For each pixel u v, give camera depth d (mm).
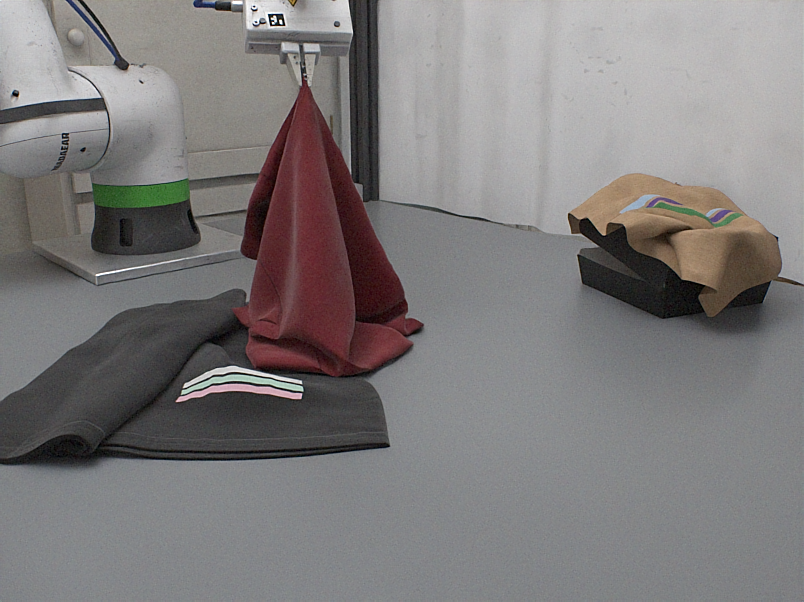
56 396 650
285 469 544
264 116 1849
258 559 446
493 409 636
